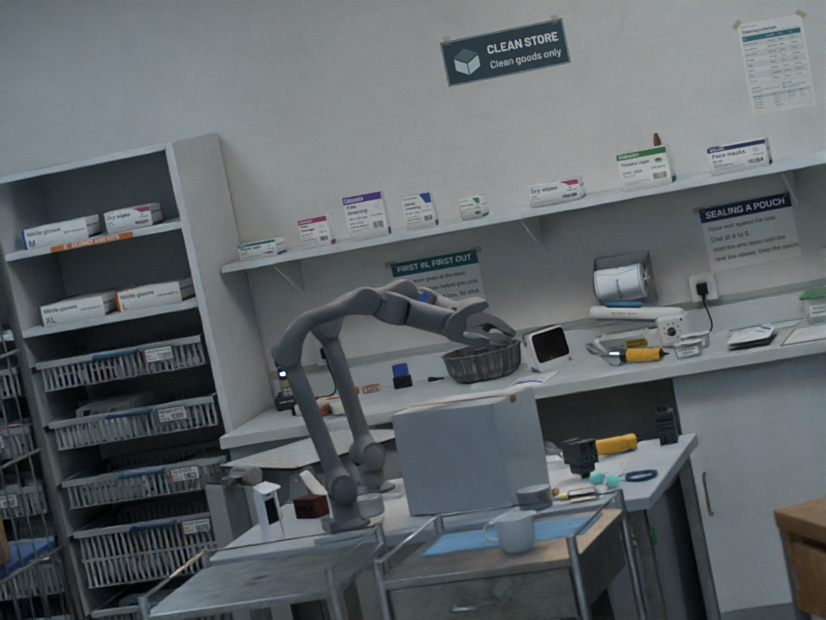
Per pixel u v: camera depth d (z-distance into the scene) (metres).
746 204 7.687
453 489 5.679
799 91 7.596
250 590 5.262
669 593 7.397
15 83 8.279
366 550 5.458
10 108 8.297
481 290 7.951
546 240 7.876
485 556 5.124
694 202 7.733
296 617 7.017
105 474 7.927
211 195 7.948
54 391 8.090
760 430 7.192
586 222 7.833
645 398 7.824
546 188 7.606
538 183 7.647
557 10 7.760
